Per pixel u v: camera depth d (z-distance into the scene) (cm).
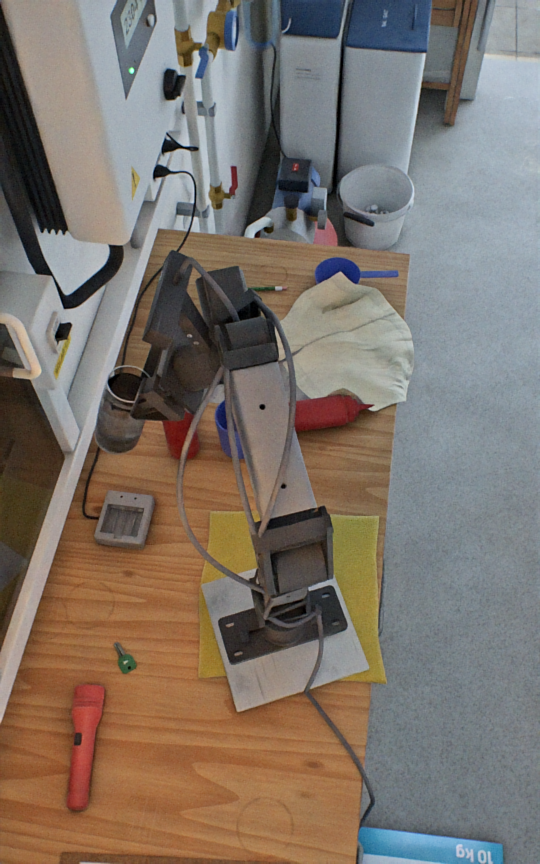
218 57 219.9
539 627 220.4
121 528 138.6
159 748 121.1
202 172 184.2
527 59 352.5
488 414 256.5
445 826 195.0
